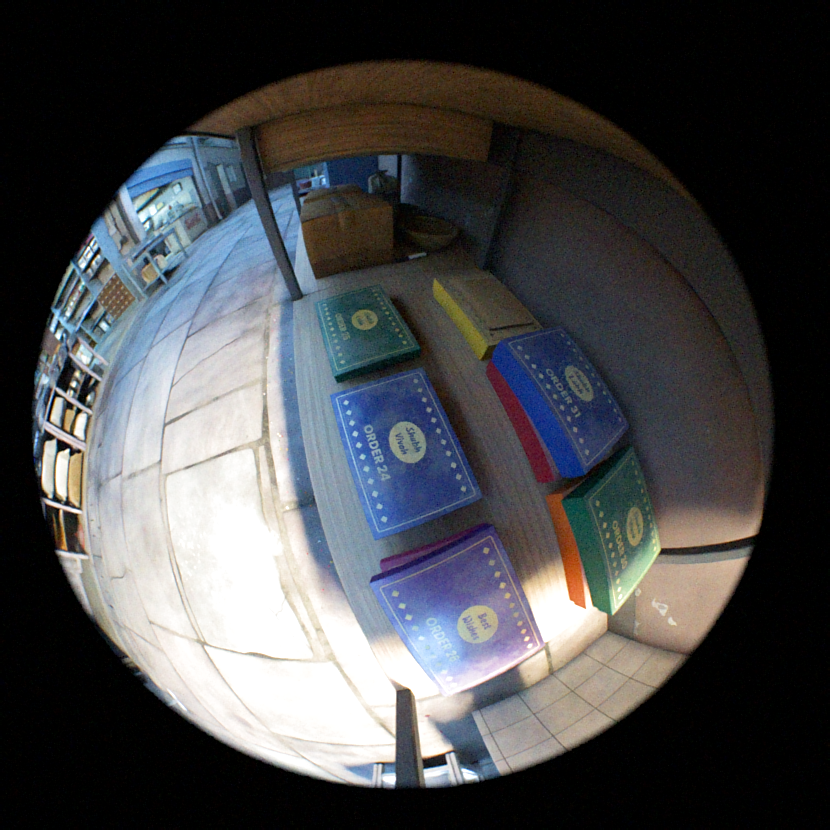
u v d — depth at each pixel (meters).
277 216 1.687
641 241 0.146
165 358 0.771
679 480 0.214
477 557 0.237
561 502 0.295
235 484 0.557
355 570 0.309
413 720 0.114
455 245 0.710
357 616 0.275
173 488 0.525
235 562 0.463
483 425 0.410
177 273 1.368
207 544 0.470
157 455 0.567
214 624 0.347
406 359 0.430
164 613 0.286
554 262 0.408
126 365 0.788
